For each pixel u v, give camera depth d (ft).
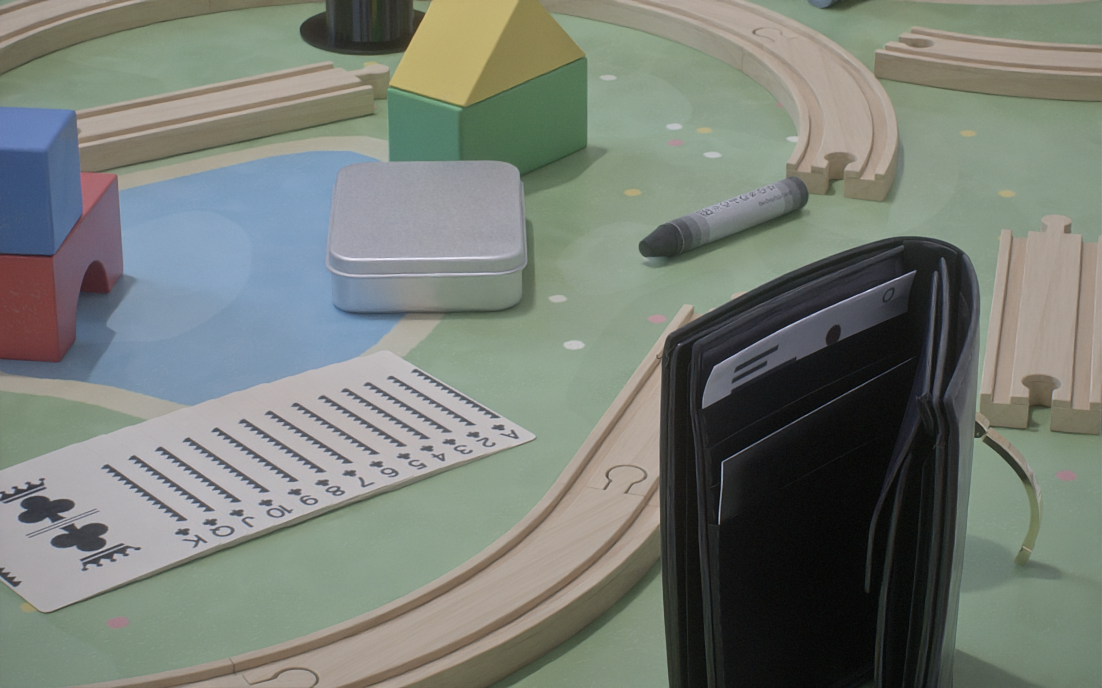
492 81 3.896
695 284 3.674
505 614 2.862
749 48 4.354
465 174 3.811
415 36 3.952
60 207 3.434
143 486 3.168
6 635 2.905
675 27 4.492
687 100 4.269
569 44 4.010
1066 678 2.831
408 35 4.507
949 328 2.583
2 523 3.106
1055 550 3.058
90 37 4.508
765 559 2.664
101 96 4.285
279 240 3.801
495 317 3.585
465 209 3.704
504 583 2.916
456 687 2.786
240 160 4.056
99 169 4.016
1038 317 3.488
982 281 3.681
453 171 3.821
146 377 3.433
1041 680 2.827
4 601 2.965
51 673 2.841
